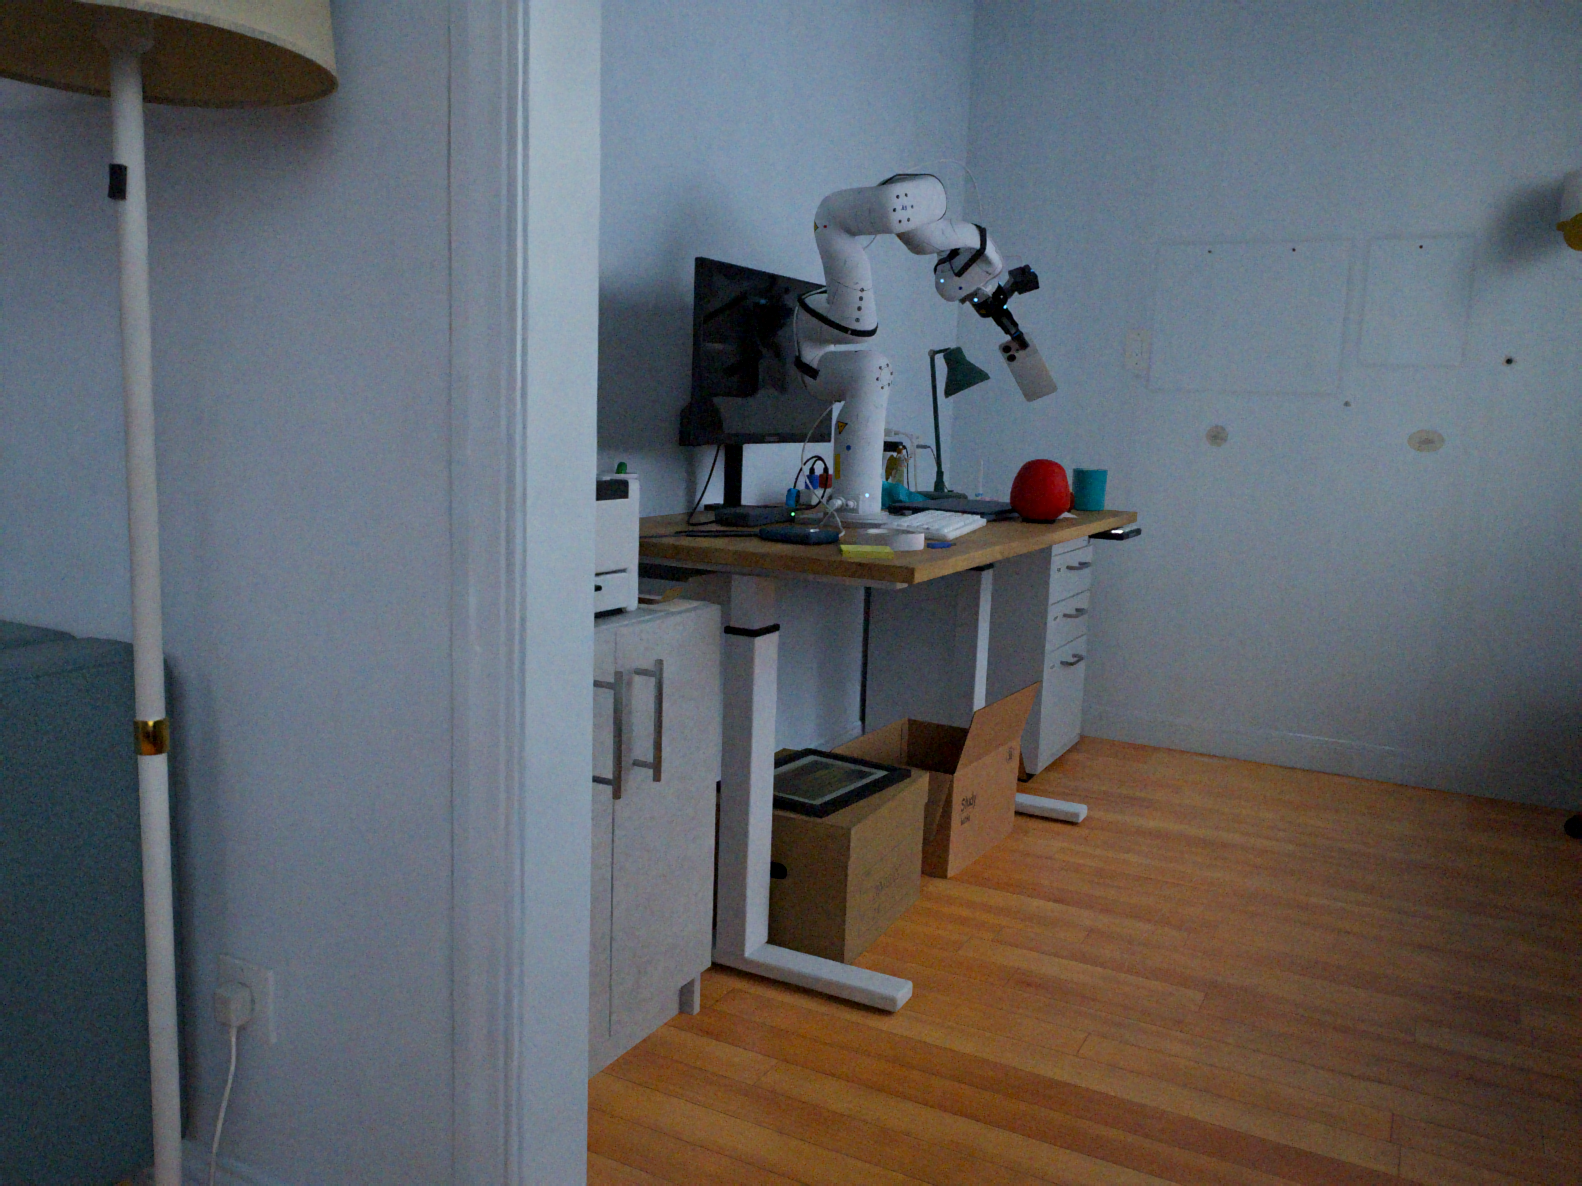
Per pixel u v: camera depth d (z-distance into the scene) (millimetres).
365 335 1172
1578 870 2778
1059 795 3190
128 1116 1270
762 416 2402
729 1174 1567
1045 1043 1924
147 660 1026
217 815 1352
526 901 1160
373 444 1183
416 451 1158
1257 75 3387
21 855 1146
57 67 1067
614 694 1594
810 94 2890
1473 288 3205
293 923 1313
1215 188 3468
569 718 1190
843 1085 1783
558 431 1133
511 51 1046
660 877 1804
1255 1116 1742
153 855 1049
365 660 1220
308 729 1269
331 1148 1325
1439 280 3239
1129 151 3565
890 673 3427
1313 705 3498
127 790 1233
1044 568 3191
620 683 1591
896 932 2314
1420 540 3327
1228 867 2717
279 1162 1368
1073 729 3551
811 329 2334
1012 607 3243
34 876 1158
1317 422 3413
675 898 1847
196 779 1362
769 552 1870
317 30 957
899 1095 1763
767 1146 1629
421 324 1138
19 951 1153
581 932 1242
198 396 1291
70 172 1348
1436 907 2532
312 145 1177
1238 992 2120
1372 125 3271
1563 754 3227
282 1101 1354
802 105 2861
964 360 3025
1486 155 3160
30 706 1139
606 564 1685
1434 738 3364
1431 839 2952
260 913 1336
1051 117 3657
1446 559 3303
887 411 3458
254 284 1234
